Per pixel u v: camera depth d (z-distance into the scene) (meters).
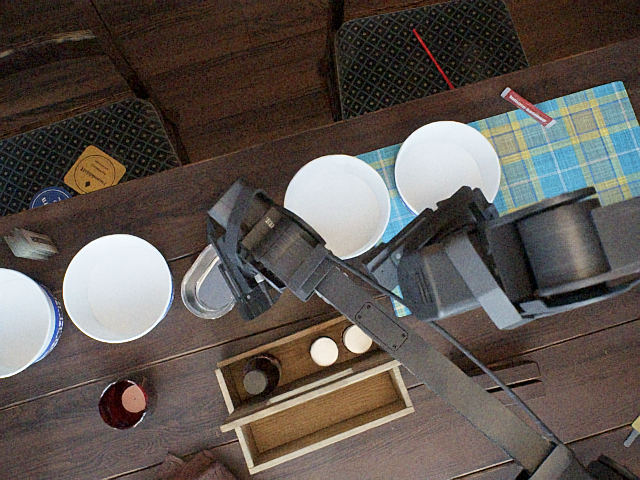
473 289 0.427
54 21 1.704
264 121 1.665
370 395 0.828
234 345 0.844
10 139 1.159
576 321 0.850
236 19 1.705
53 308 0.813
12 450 0.825
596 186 0.873
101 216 0.869
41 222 0.867
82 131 1.153
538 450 0.521
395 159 0.878
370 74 1.168
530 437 0.525
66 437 0.827
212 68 1.686
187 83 1.680
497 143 0.882
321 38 1.698
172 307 0.851
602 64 0.901
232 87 1.678
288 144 0.883
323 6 1.711
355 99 1.166
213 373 0.839
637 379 0.839
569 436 0.829
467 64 1.169
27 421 0.830
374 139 0.885
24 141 1.153
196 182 0.876
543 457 0.519
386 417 0.749
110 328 0.838
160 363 0.841
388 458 0.824
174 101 1.673
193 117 1.667
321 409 0.825
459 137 0.849
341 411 0.825
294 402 0.635
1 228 0.866
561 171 0.876
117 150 1.145
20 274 0.790
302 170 0.810
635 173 0.876
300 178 0.828
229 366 0.831
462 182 0.864
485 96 0.894
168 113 1.416
